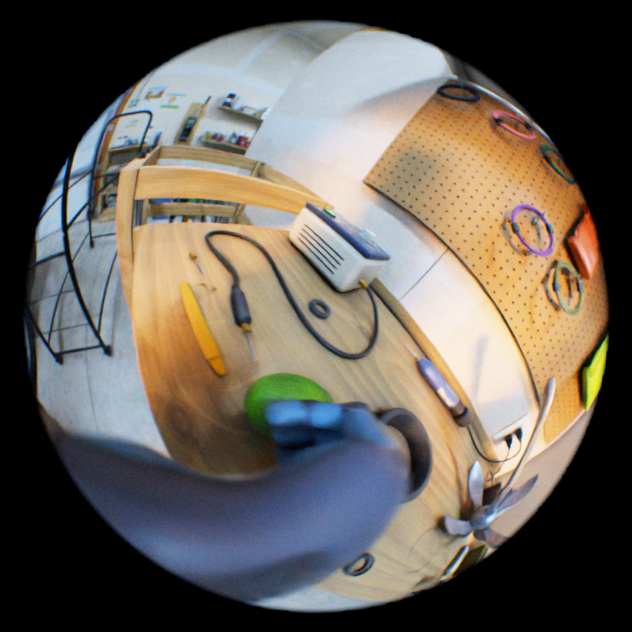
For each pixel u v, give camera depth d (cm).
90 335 50.1
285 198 40.1
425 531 9.3
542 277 16.7
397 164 34.3
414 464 17.2
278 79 85.4
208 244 24.9
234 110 100.1
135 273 15.1
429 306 40.5
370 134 36.9
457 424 29.5
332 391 20.7
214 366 15.2
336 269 33.4
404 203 36.8
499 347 28.6
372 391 23.9
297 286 30.8
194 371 14.0
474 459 24.0
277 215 70.6
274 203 39.6
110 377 51.0
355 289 42.0
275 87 97.3
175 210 61.7
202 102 72.8
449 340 38.0
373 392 23.9
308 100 44.3
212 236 27.6
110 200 82.6
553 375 14.2
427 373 31.7
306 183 57.4
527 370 22.3
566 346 11.2
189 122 84.7
